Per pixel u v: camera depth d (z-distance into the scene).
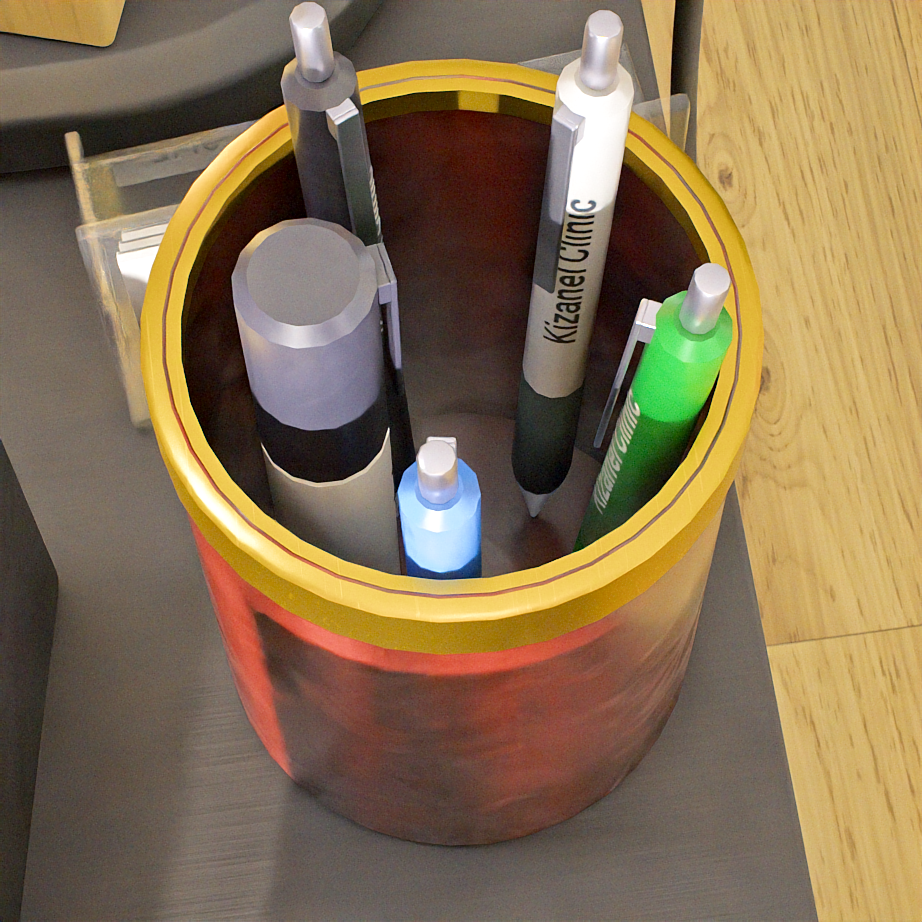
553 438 0.419
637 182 0.364
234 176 0.357
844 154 1.324
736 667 0.452
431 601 0.333
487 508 0.455
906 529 1.245
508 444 0.460
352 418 0.343
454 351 0.439
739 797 0.443
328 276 0.322
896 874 1.180
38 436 0.470
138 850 0.440
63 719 0.449
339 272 0.322
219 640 0.455
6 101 0.471
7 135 0.473
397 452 0.425
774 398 1.272
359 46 0.501
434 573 0.335
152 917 0.436
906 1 1.360
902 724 1.207
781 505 1.250
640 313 0.327
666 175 0.356
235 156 0.358
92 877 0.439
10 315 0.479
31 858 0.440
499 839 0.436
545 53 0.500
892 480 1.255
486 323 0.428
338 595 0.333
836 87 1.340
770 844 0.440
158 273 0.351
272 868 0.439
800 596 1.232
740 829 0.441
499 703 0.369
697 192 0.355
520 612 0.333
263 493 0.442
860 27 1.354
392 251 0.403
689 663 0.452
